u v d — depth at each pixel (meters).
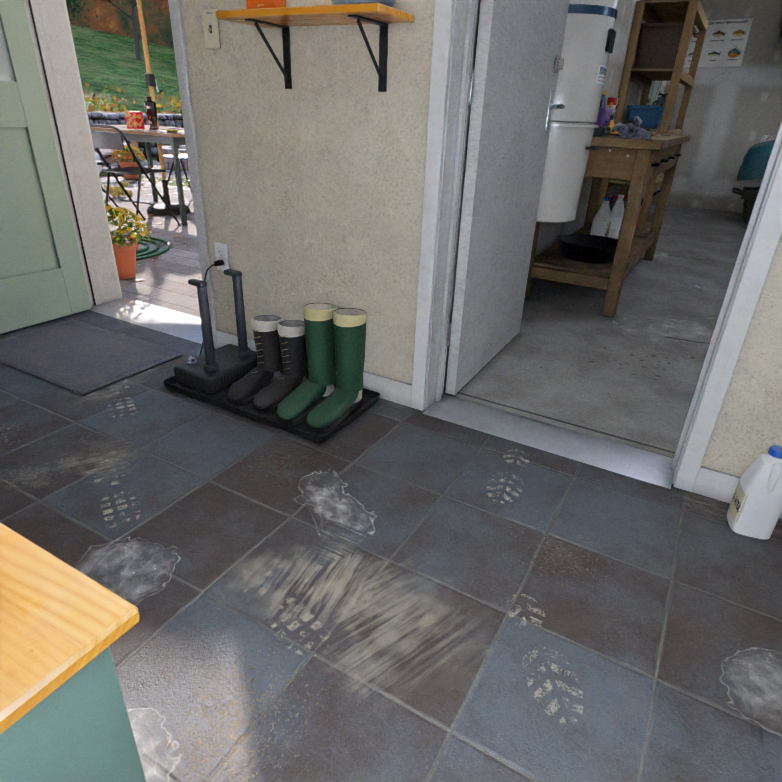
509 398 2.164
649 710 1.043
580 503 1.592
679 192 7.213
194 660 1.098
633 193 2.825
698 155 6.967
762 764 0.965
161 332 2.633
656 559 1.402
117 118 9.818
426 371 1.977
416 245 1.818
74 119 2.600
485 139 1.784
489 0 1.586
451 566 1.351
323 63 1.740
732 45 6.421
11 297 2.516
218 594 1.246
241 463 1.702
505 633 1.183
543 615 1.230
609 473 1.733
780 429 1.491
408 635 1.169
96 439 1.790
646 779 0.934
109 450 1.737
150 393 2.083
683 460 1.636
